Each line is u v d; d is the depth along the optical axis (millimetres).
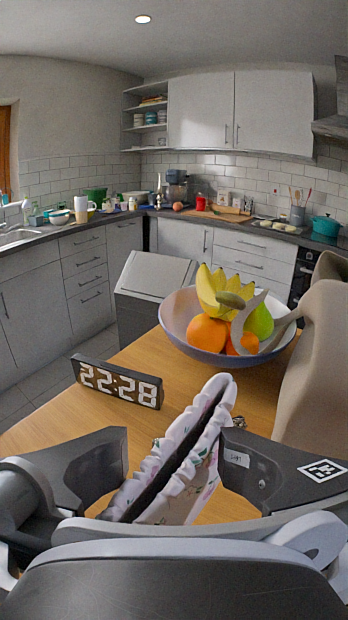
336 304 238
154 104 1853
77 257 1666
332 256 454
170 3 691
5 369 1385
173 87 1672
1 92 1071
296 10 570
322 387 241
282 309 538
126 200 2234
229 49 1284
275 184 1919
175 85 1653
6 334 1348
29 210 1666
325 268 451
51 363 1767
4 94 1101
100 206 2111
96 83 1677
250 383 456
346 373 226
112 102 1925
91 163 2063
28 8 470
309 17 596
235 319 452
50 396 1492
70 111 1641
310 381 247
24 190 1639
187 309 592
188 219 1846
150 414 393
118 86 1875
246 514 244
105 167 2210
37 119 1445
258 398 424
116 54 1387
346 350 226
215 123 1665
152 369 486
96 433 108
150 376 385
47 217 1673
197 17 846
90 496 80
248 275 1799
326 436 265
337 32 637
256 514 242
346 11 402
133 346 545
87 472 82
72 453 81
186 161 2276
